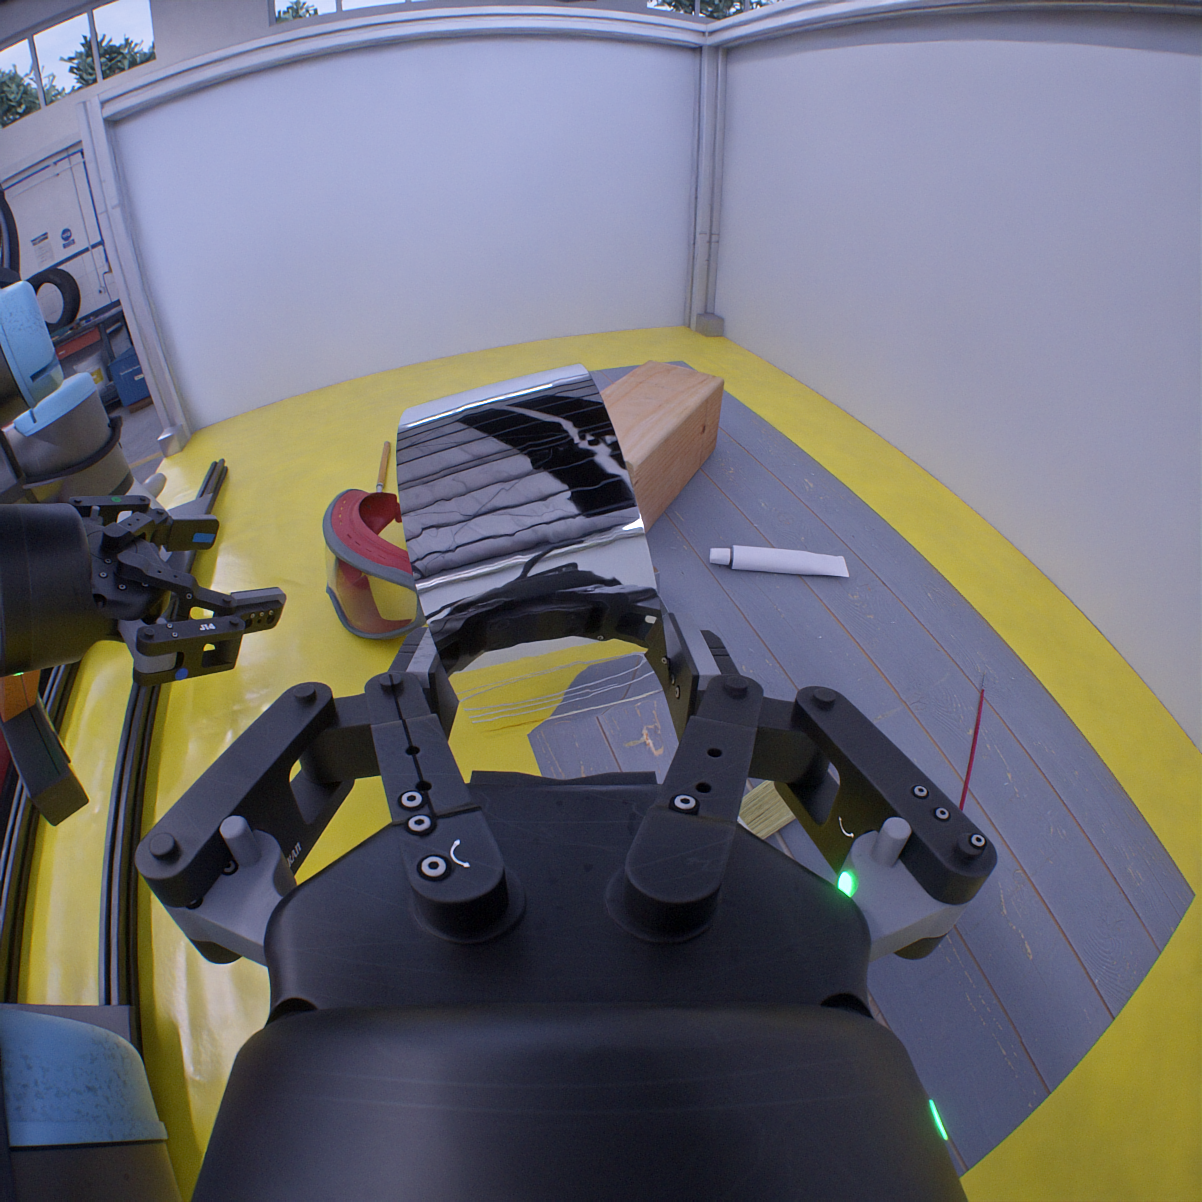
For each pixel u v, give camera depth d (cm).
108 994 15.7
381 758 7.9
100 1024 13.8
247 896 6.1
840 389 67.3
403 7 232.0
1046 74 20.5
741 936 5.8
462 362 80.1
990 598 41.7
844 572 42.2
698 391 48.4
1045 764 29.3
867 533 47.8
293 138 47.6
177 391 63.9
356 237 62.9
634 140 65.8
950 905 6.5
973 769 29.9
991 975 20.0
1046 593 42.3
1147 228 20.9
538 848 7.2
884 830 7.4
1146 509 30.9
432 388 72.5
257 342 66.9
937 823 7.3
